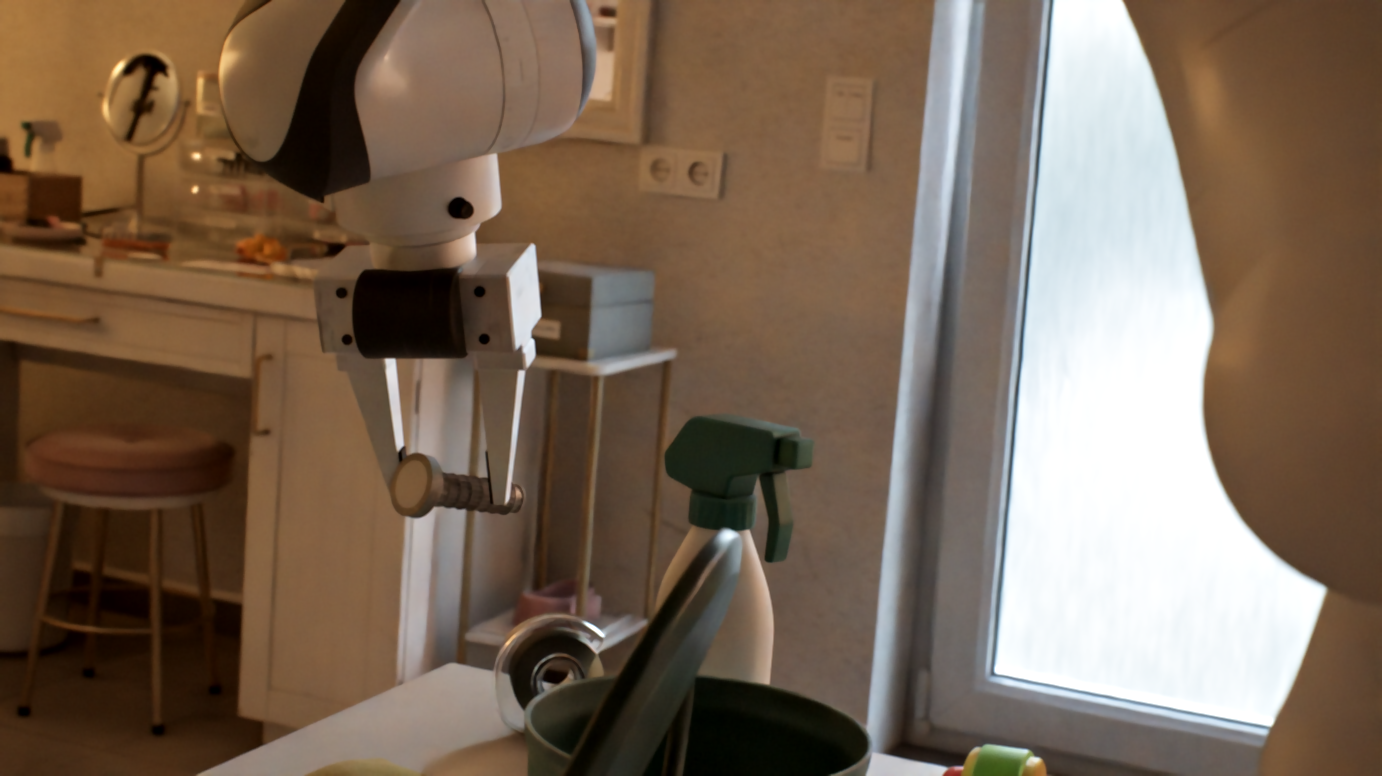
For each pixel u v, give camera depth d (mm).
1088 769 3635
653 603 3547
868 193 3475
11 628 3846
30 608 3853
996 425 3583
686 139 3599
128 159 4087
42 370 4232
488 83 989
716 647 1091
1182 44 571
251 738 3525
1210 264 548
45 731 3481
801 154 3516
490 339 1126
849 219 3493
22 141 4190
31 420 4258
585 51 1017
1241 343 498
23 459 4278
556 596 3510
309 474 3338
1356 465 474
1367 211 488
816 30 3481
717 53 3558
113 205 4114
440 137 990
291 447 3347
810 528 3583
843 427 3538
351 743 1245
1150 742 3559
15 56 4174
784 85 3515
